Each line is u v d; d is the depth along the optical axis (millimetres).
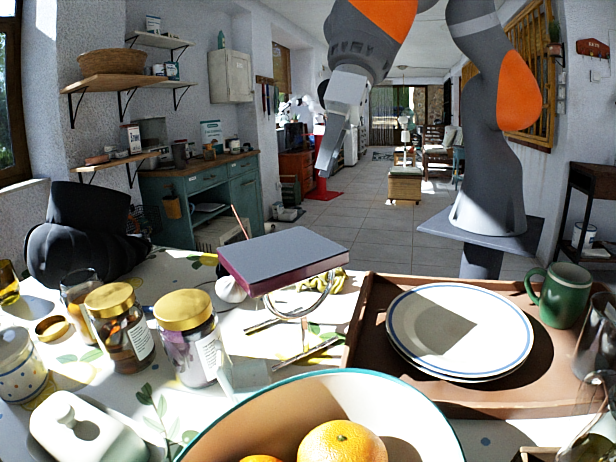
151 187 1765
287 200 3669
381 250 2447
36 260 433
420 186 3486
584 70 1447
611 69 1362
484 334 359
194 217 1923
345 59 411
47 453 187
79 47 1120
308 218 3292
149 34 1566
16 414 227
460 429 253
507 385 288
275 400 244
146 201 1816
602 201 1646
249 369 314
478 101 712
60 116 1103
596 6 1256
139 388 316
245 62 2670
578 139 1602
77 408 217
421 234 2718
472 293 438
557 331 353
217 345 297
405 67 7137
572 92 1526
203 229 1922
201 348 309
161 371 349
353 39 392
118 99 1413
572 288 329
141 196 1818
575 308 331
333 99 399
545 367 298
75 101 1167
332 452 184
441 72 7986
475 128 766
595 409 213
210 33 2422
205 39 2372
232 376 302
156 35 1622
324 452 185
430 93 9274
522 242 695
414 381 319
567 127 1611
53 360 335
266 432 232
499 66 615
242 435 218
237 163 2219
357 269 2169
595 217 1695
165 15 1879
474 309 414
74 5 1021
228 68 2414
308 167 3984
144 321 355
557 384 268
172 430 264
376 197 3980
